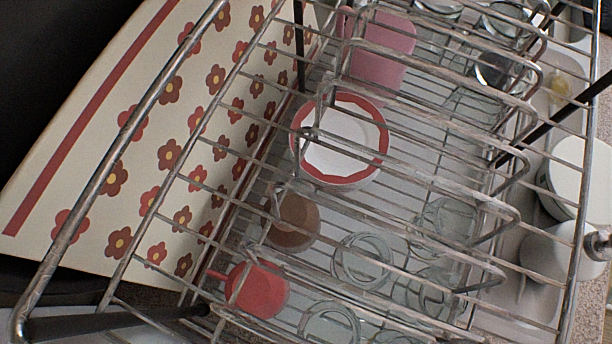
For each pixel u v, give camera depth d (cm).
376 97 15.5
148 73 22.8
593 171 36.8
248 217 40.7
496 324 35.9
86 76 18.6
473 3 17.8
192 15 24.7
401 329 35.7
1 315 17.3
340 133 36.3
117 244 24.5
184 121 27.8
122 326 19.4
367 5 17.8
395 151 43.4
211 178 34.0
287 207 31.3
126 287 37.9
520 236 40.2
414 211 37.0
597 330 35.6
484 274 31.0
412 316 12.2
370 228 39.8
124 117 22.0
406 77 47.6
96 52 22.6
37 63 19.1
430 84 47.2
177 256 32.2
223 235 36.0
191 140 21.7
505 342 35.5
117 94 20.9
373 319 36.1
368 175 33.7
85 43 21.6
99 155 21.0
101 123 20.4
